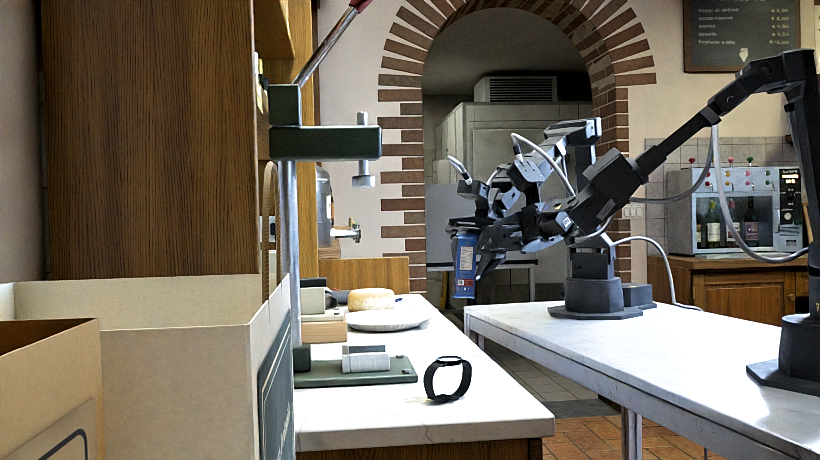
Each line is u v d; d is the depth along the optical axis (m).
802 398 0.859
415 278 3.785
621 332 1.349
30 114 0.819
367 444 0.878
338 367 1.155
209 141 0.849
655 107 3.909
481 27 5.740
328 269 2.283
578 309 1.563
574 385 4.605
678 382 0.953
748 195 3.671
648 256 3.888
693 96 3.931
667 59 3.911
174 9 0.842
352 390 1.056
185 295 0.573
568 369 1.207
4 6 0.761
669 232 3.886
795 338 0.927
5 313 0.542
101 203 0.837
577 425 3.749
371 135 1.121
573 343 1.250
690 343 1.223
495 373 1.144
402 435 0.883
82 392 0.247
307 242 2.248
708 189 3.632
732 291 3.472
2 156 0.746
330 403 0.986
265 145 1.791
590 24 3.879
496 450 0.906
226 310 0.577
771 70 0.910
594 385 1.116
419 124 3.768
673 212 3.834
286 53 2.143
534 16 5.455
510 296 7.093
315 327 1.450
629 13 3.879
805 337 0.915
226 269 0.854
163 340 0.300
